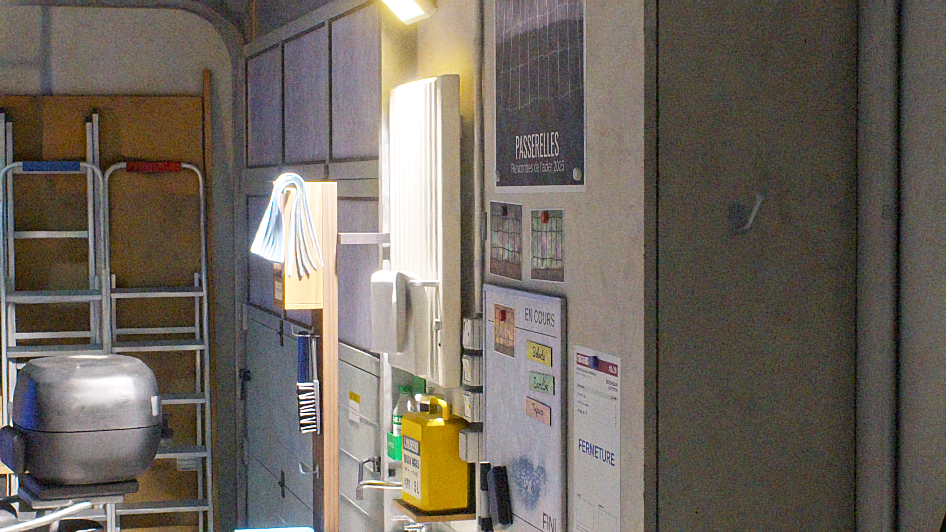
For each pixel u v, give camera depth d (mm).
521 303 3076
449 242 4583
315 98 6440
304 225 5149
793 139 2593
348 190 5849
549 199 2946
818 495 2627
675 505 2567
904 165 2492
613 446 2671
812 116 2599
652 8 2529
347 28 5889
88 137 7846
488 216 3290
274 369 7326
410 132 4885
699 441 2573
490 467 3262
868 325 2599
